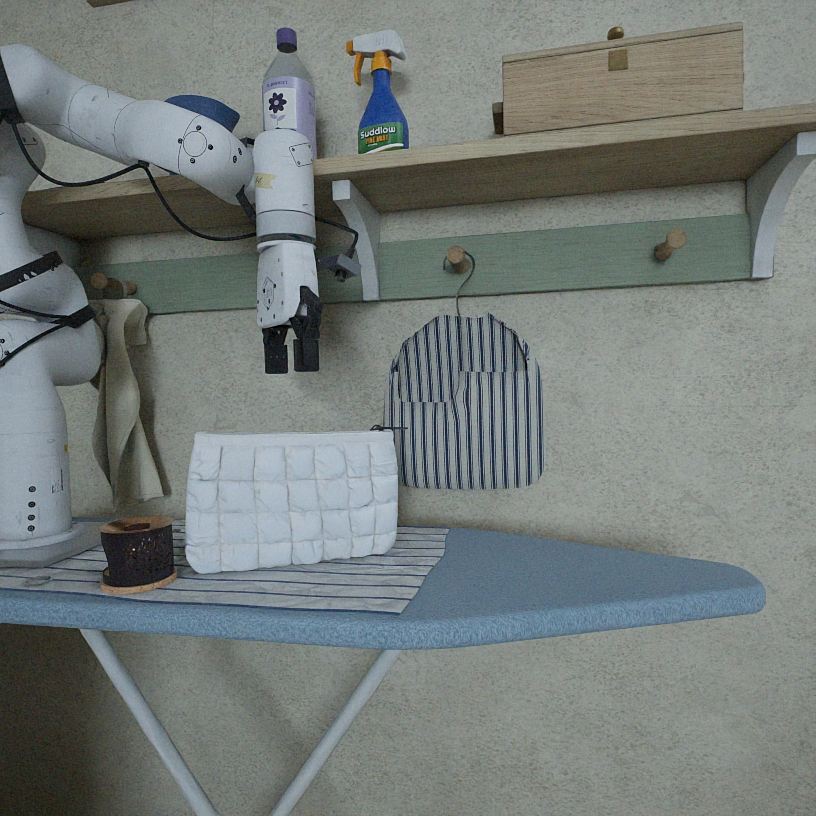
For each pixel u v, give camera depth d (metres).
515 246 0.978
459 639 0.549
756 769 0.960
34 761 1.265
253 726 1.150
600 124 0.778
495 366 0.968
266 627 0.572
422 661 1.071
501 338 0.949
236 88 1.090
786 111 0.718
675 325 0.952
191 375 1.139
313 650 1.115
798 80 0.898
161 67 1.120
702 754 0.977
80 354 0.882
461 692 1.058
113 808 1.228
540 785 1.037
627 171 0.866
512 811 1.049
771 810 0.959
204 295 1.101
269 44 1.073
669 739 0.987
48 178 0.707
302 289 0.718
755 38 0.908
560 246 0.963
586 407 0.988
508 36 0.984
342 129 1.052
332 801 1.122
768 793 0.958
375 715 1.095
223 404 1.128
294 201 0.728
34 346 0.800
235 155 0.709
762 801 0.961
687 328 0.949
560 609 0.573
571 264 0.960
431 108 1.017
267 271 0.747
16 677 1.263
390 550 0.781
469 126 1.005
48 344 0.822
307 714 1.124
